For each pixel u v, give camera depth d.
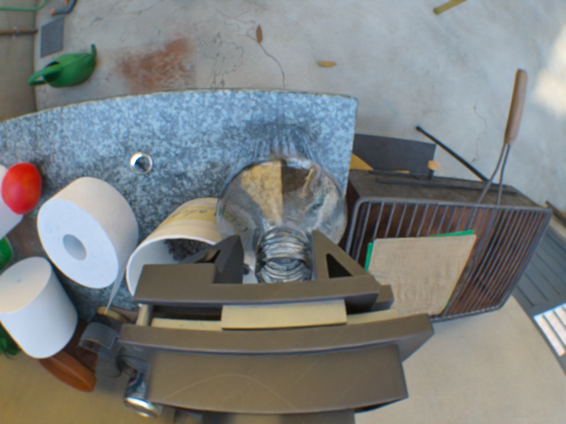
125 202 0.265
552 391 0.326
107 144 0.236
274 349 0.071
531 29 0.781
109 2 0.746
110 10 0.766
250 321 0.080
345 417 0.068
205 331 0.076
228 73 0.960
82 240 0.225
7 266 0.319
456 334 0.567
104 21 0.787
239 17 0.853
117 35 0.830
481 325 0.582
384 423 0.384
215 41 0.894
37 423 0.245
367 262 0.434
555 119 1.018
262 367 0.070
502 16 0.781
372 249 0.422
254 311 0.083
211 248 0.124
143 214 0.276
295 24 0.876
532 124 1.047
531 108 1.003
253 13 0.848
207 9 0.826
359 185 0.449
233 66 0.948
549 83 0.916
